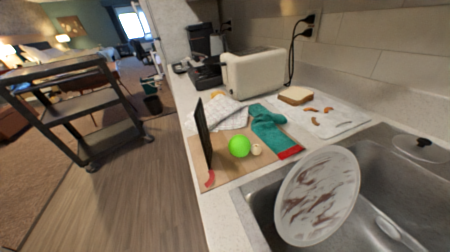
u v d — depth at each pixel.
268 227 0.425
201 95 0.763
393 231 0.385
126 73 5.129
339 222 0.397
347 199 0.398
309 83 0.699
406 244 0.357
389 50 0.424
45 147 2.103
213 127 0.507
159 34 1.292
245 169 0.367
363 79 0.493
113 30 7.545
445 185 0.298
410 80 0.404
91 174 1.600
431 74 0.368
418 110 0.398
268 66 0.606
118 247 1.032
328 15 0.546
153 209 1.219
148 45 8.215
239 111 0.553
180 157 1.654
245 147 0.367
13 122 2.363
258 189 0.324
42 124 1.213
